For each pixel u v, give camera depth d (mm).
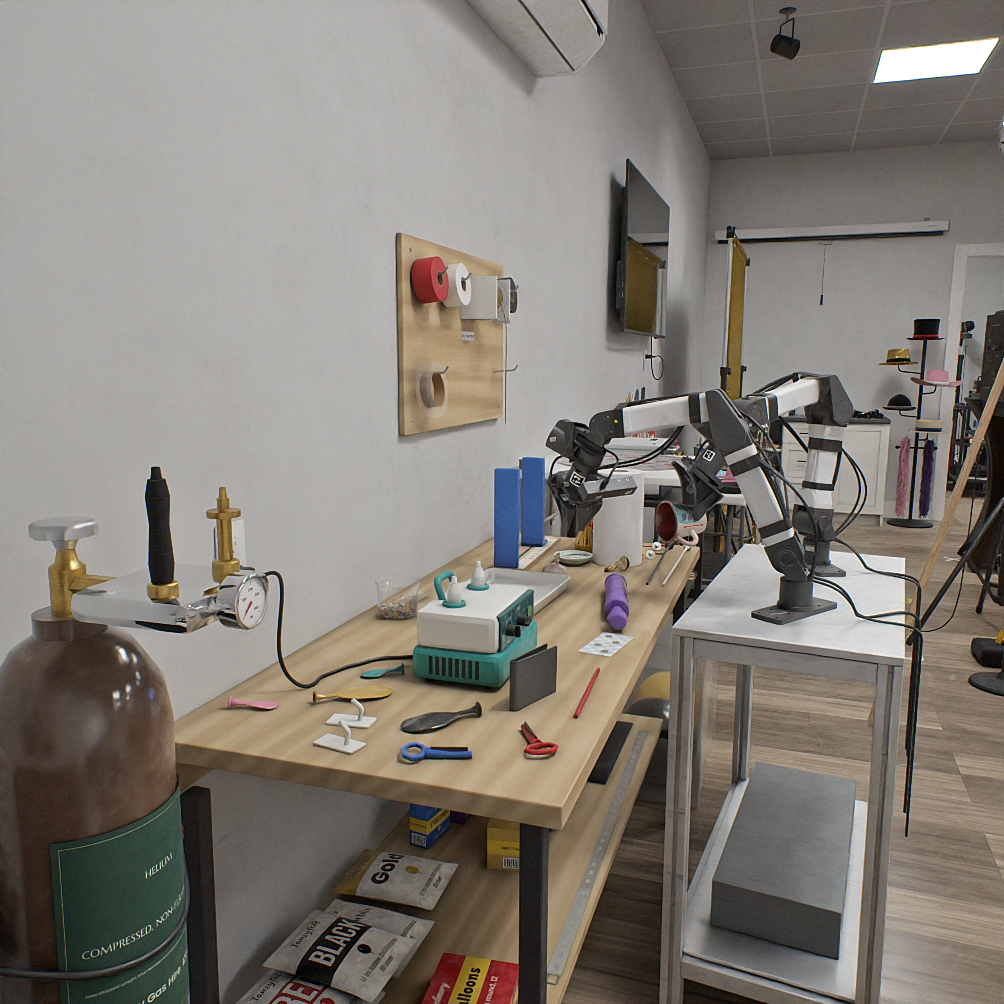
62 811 811
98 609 773
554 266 2968
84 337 1040
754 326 7459
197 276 1226
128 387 1112
